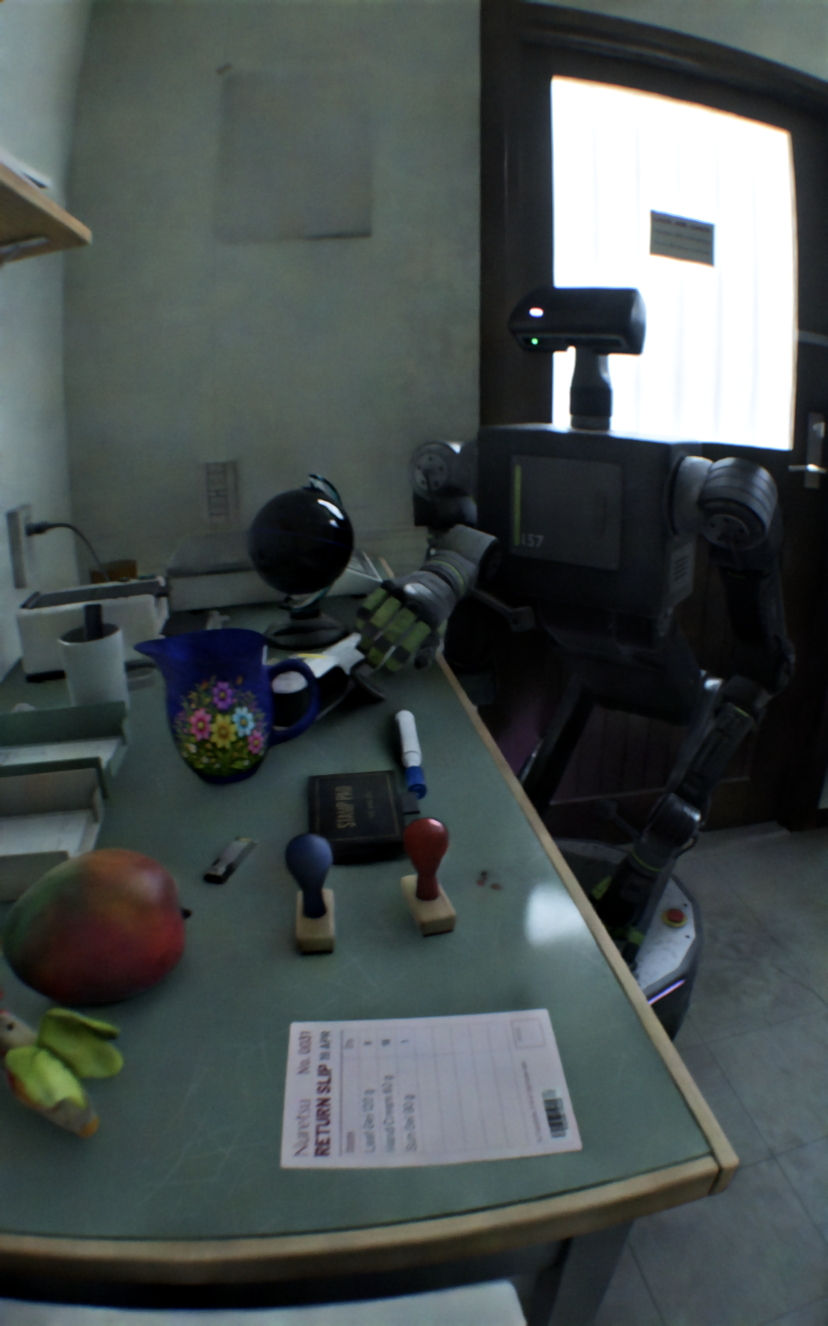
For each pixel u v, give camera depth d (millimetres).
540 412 1519
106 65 926
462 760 734
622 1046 416
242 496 1417
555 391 1521
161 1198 313
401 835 585
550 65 1154
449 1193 329
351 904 537
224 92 1028
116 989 404
